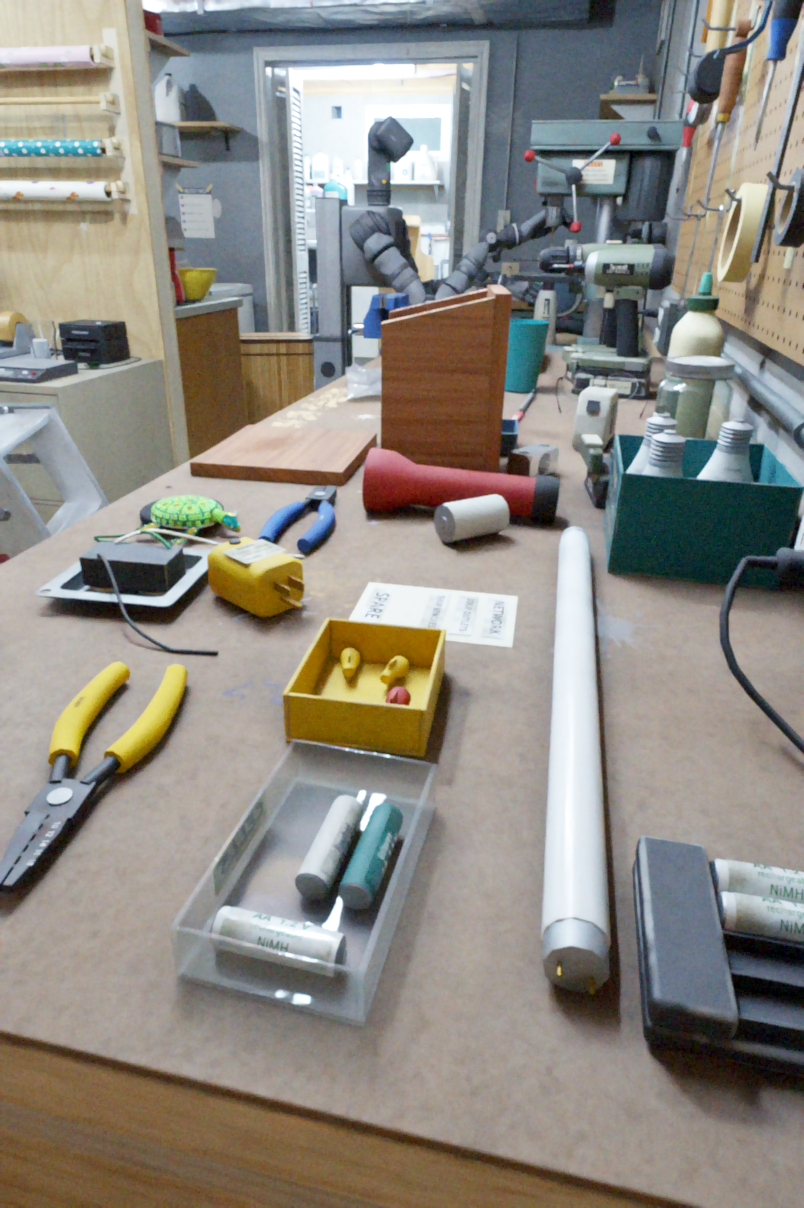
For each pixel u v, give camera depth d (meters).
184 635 0.509
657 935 0.267
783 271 0.764
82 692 0.418
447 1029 0.259
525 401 1.222
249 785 0.372
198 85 4.444
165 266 2.616
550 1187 0.222
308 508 0.750
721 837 0.345
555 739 0.380
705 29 1.484
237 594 0.533
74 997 0.267
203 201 4.709
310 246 6.776
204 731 0.411
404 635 0.465
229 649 0.493
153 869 0.321
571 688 0.414
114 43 2.287
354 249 2.204
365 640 0.471
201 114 4.505
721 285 1.099
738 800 0.369
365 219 2.065
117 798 0.361
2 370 2.235
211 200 4.696
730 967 0.270
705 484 0.571
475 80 4.177
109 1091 0.254
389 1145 0.231
